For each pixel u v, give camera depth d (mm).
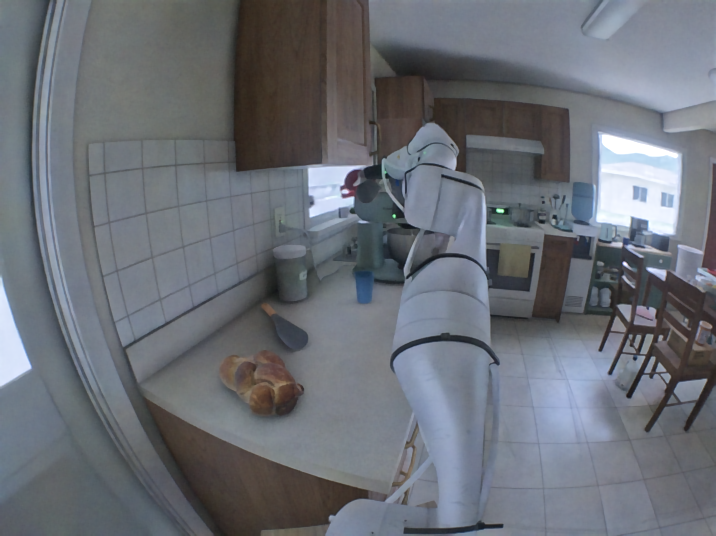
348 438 504
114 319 548
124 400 553
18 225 356
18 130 306
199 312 808
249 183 989
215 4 638
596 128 2478
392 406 586
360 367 720
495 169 3043
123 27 405
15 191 335
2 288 332
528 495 1070
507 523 950
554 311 2705
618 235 2702
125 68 460
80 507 412
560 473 1140
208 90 736
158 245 666
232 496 626
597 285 2960
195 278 802
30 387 373
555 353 2221
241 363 603
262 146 862
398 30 1779
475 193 381
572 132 2614
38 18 239
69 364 491
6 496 230
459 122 2739
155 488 615
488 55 2066
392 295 1144
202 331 821
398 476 837
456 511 158
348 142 946
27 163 350
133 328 602
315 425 536
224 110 820
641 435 1168
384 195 1236
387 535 152
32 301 402
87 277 472
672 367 1111
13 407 317
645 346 2049
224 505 681
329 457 461
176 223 716
